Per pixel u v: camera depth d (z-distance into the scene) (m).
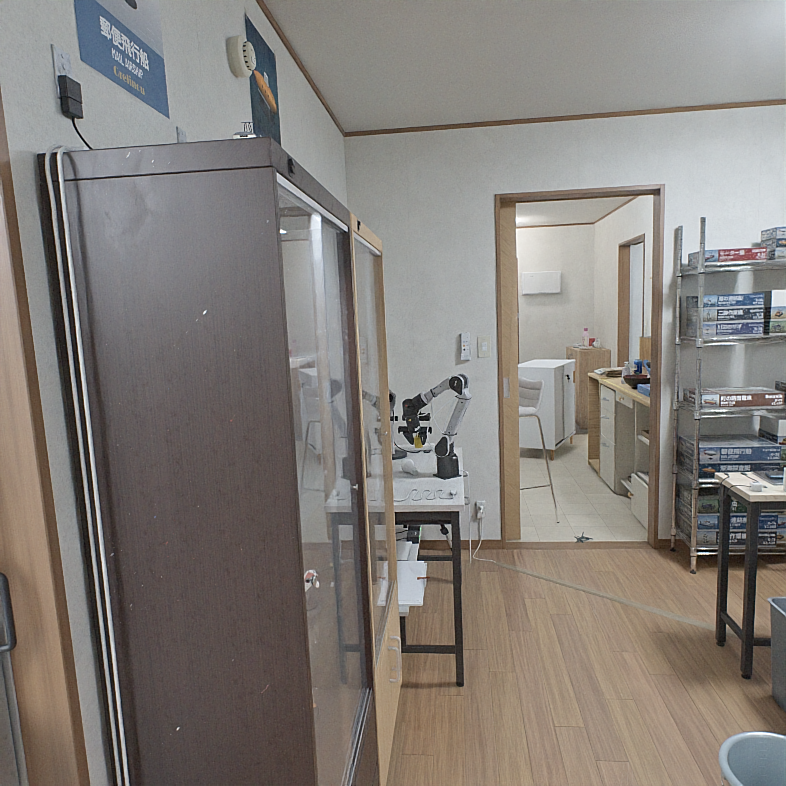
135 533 0.893
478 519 3.502
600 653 2.420
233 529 0.877
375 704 1.579
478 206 3.248
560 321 7.469
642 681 2.230
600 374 4.945
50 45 0.879
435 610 2.826
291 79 2.218
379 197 3.292
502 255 3.393
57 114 0.890
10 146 0.794
